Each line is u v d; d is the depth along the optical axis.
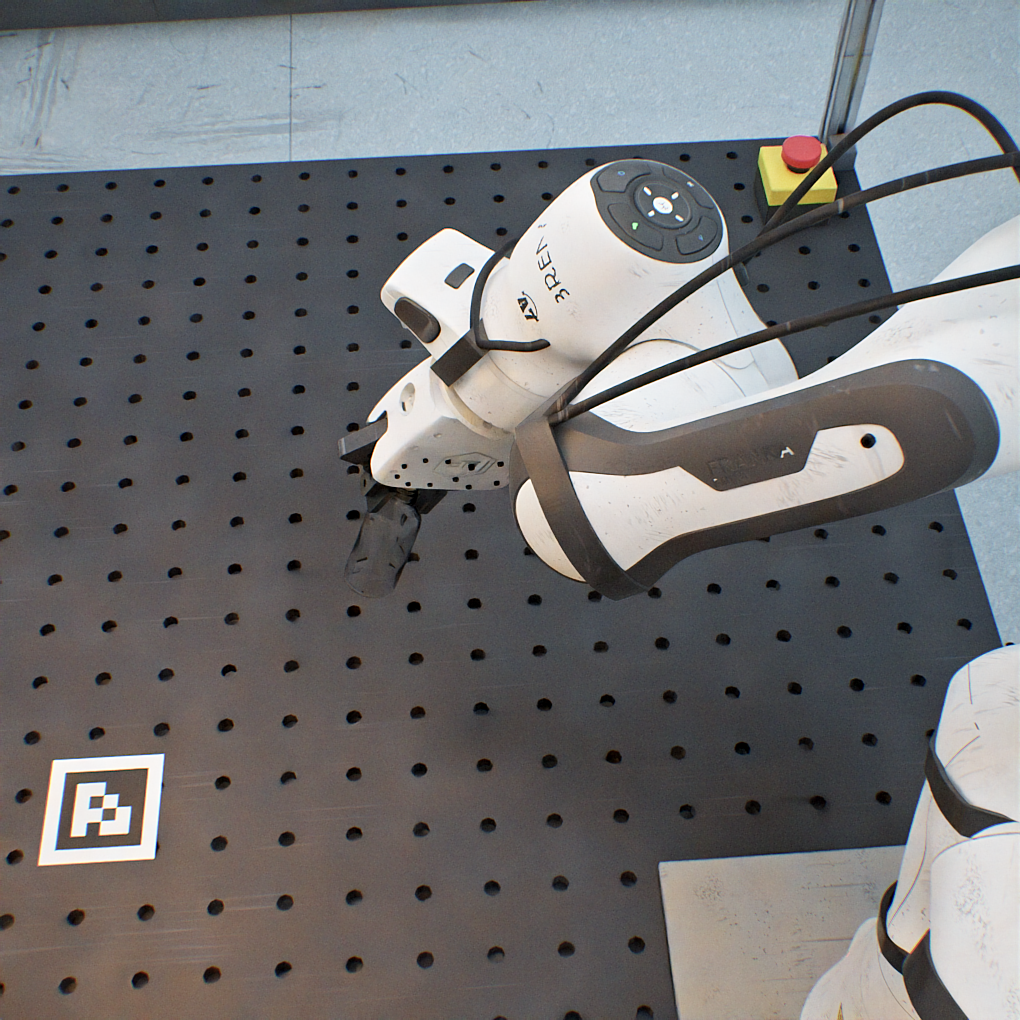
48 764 1.126
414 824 1.096
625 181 0.700
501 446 0.879
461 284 0.811
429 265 0.813
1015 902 0.649
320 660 1.181
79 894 1.064
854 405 0.577
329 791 1.113
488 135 2.693
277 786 1.115
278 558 1.240
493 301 0.775
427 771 1.122
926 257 2.501
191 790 1.113
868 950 0.868
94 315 1.410
